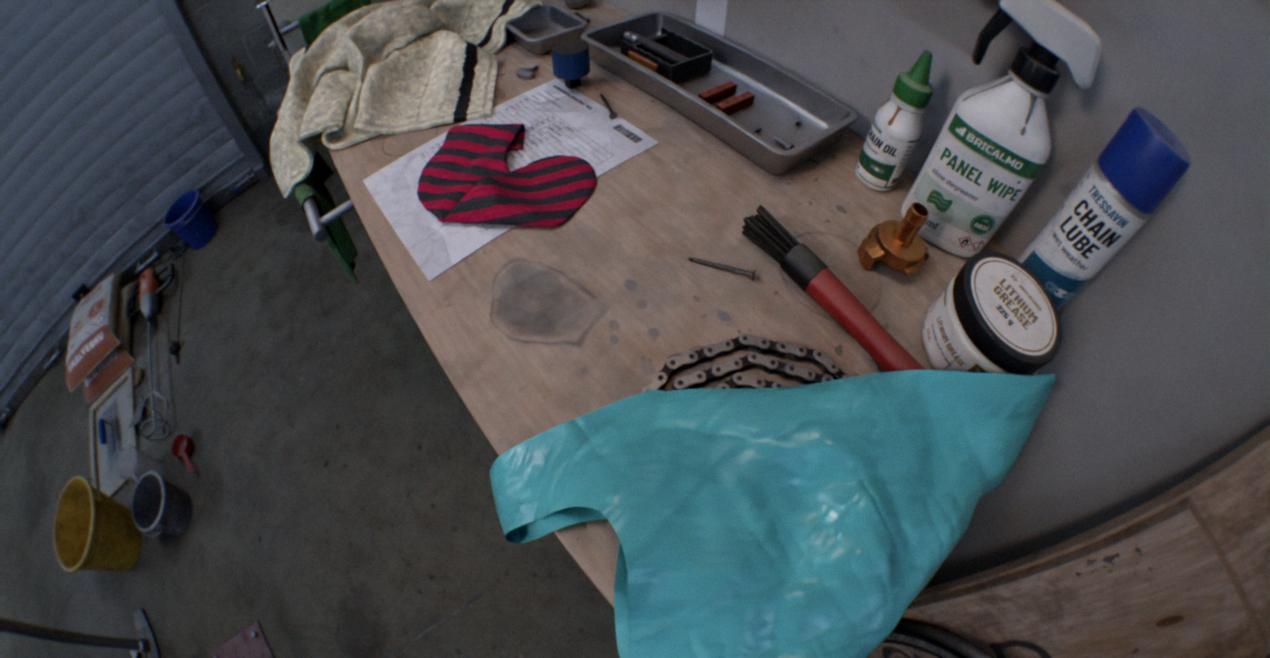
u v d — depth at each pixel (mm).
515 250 348
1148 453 279
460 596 973
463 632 927
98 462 1034
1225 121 125
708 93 436
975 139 264
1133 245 238
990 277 259
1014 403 237
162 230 1526
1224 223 155
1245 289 151
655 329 311
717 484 233
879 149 352
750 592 210
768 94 458
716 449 240
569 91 463
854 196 382
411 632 916
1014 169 258
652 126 428
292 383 1256
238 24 1299
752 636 204
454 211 352
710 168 396
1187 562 196
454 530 1058
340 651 867
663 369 289
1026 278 260
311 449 1149
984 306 247
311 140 429
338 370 1283
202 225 1534
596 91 463
